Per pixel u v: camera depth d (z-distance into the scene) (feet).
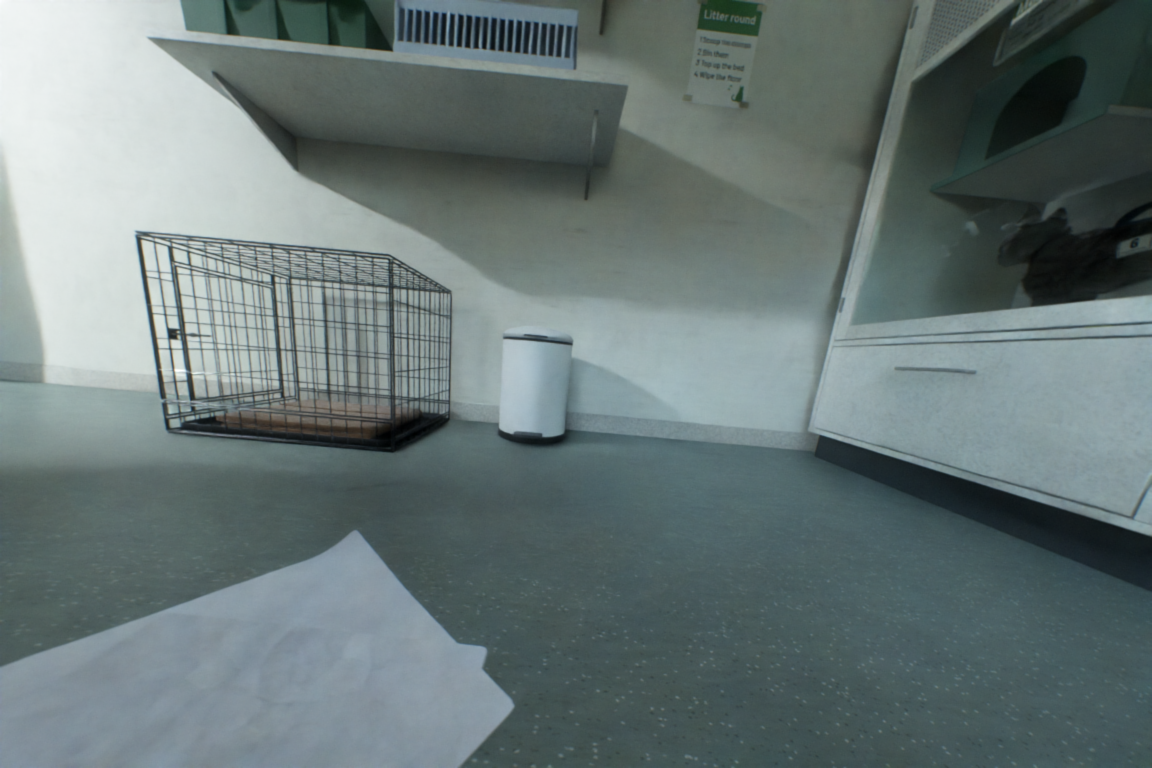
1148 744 0.987
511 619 1.232
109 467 2.159
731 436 4.506
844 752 0.891
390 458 2.789
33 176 3.946
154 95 3.768
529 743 0.846
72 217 4.035
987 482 2.409
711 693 1.020
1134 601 1.708
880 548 2.019
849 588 1.601
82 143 3.872
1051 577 1.867
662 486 2.717
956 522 2.527
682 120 3.780
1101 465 1.914
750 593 1.499
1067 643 1.368
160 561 1.364
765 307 4.189
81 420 3.040
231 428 2.940
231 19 2.722
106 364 4.398
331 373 4.401
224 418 3.027
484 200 3.963
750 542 1.949
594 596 1.390
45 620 1.060
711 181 3.904
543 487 2.476
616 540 1.838
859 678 1.119
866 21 3.579
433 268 4.123
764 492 2.793
